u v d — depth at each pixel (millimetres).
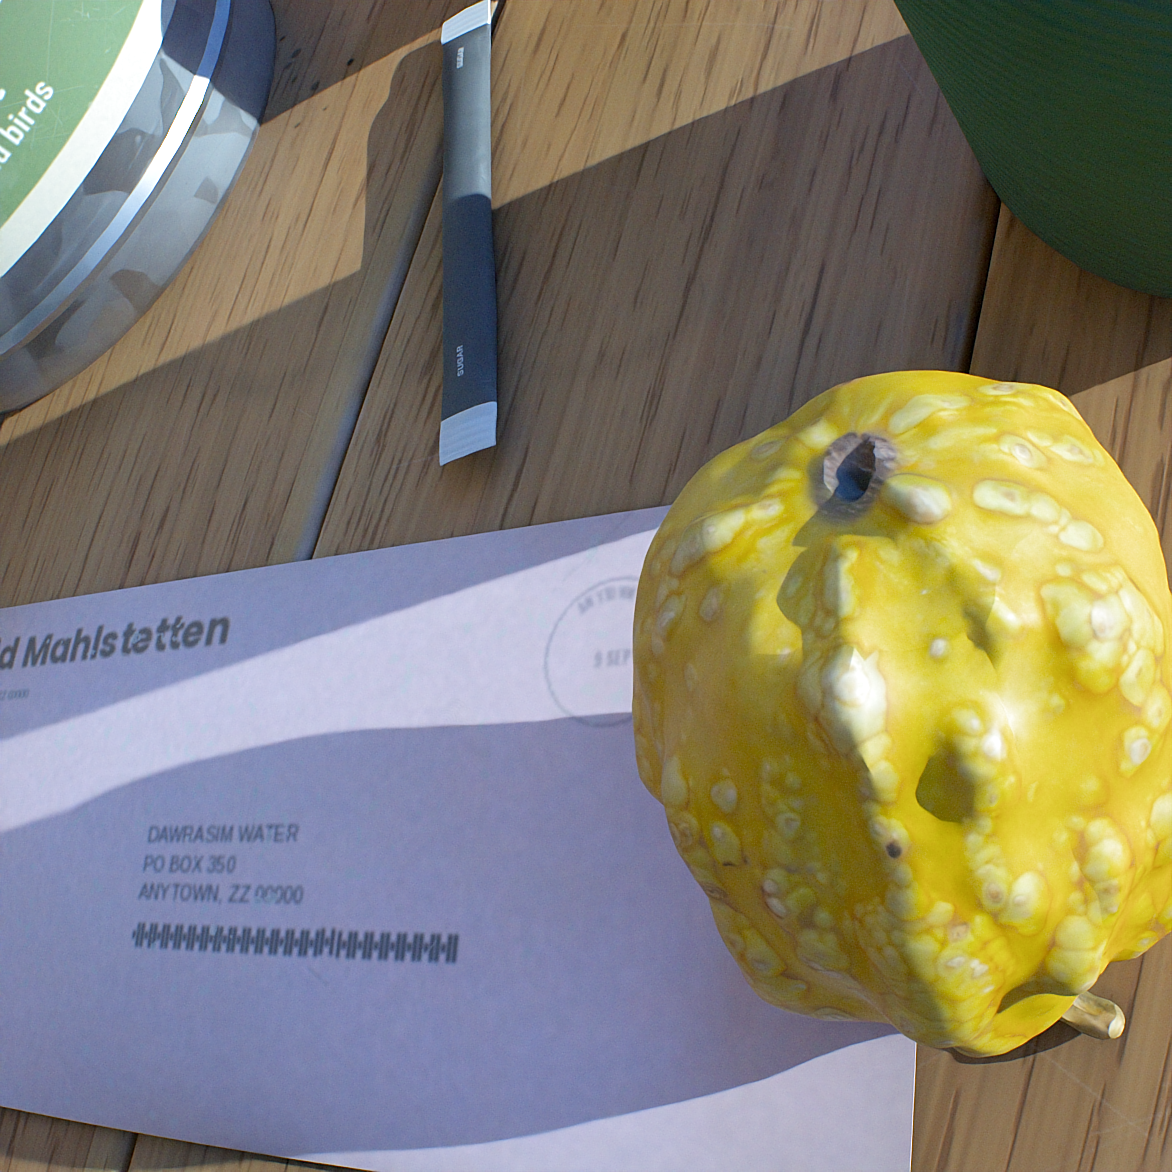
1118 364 202
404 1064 219
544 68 285
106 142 293
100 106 289
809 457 147
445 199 276
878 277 228
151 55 296
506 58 292
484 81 285
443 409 258
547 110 280
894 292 225
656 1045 199
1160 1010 170
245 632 268
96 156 293
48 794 281
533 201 272
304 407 285
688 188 254
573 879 215
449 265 268
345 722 247
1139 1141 166
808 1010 158
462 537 250
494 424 250
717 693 142
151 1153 241
